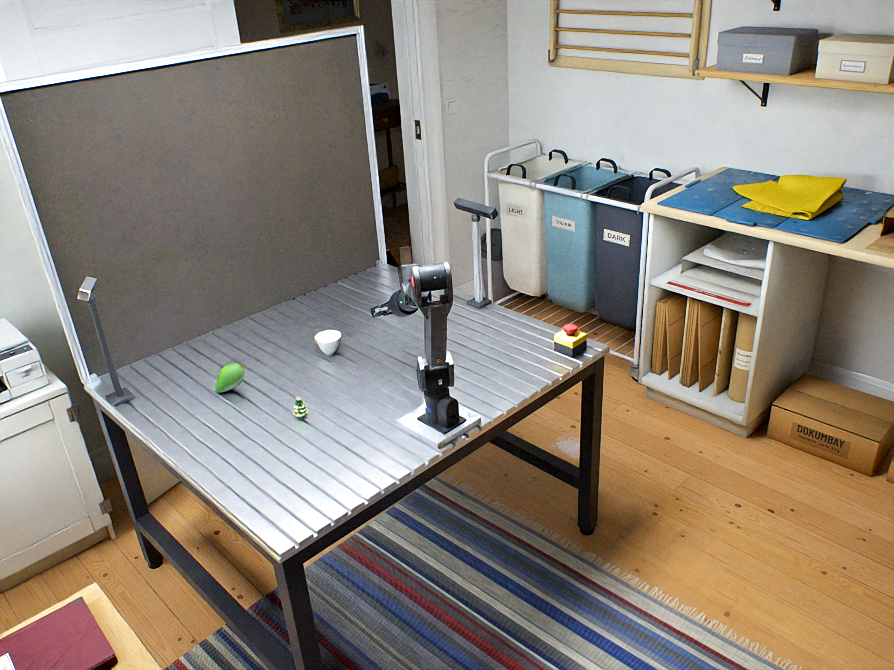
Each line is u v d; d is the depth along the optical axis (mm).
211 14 2638
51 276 2068
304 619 1695
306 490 1744
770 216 2621
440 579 2430
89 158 2063
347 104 2593
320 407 2048
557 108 3715
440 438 1861
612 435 3058
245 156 2385
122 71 2036
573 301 3568
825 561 2406
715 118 3149
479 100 3779
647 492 2743
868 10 2611
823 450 2834
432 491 2814
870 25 2623
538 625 2249
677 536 2541
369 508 1735
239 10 4489
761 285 2895
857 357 3080
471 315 2480
